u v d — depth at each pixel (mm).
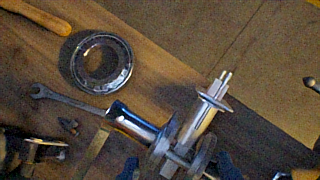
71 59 561
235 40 1475
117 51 546
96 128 545
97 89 541
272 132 500
